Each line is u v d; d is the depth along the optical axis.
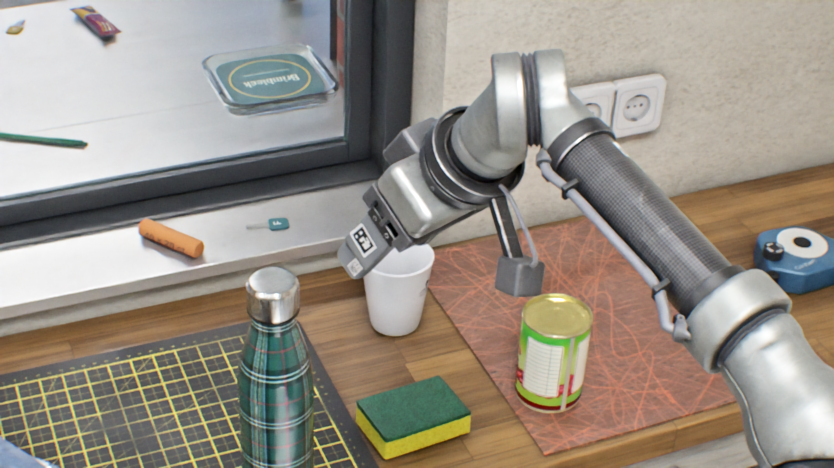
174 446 1.329
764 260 1.592
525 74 0.783
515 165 0.836
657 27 1.601
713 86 1.693
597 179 0.750
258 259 1.538
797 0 1.666
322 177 1.670
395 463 1.325
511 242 0.853
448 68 1.515
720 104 1.716
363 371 1.442
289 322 1.143
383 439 1.311
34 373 1.414
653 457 1.394
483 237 1.666
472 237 1.677
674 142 1.722
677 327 0.696
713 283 0.697
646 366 1.460
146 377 1.416
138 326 1.493
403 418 1.333
